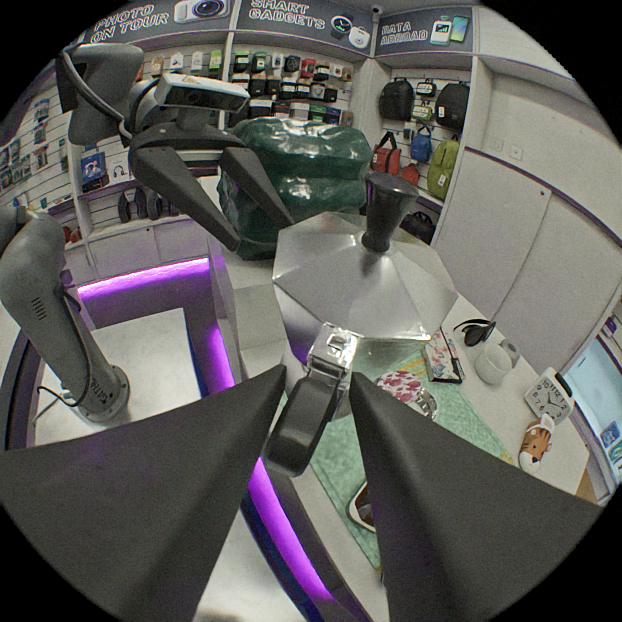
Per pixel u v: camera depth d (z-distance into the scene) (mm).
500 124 875
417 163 1652
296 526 711
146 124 166
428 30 697
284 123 279
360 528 236
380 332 95
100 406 295
